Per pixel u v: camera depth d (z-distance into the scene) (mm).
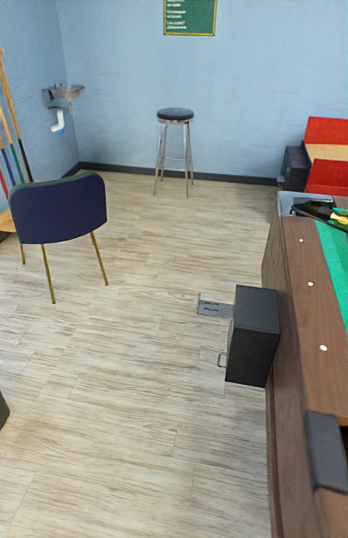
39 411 1532
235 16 2766
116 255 2506
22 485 1297
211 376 1691
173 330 1926
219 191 3415
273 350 1137
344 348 847
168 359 1768
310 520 633
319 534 594
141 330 1924
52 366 1727
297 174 2692
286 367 958
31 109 2795
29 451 1392
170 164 3605
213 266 2412
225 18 2786
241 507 1246
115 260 2456
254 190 3439
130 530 1191
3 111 2463
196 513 1229
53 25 2953
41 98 2915
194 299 2133
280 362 1047
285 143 3263
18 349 1809
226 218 2974
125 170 3741
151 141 3504
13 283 2240
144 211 3061
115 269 2371
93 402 1572
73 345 1835
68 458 1372
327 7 2640
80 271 2349
